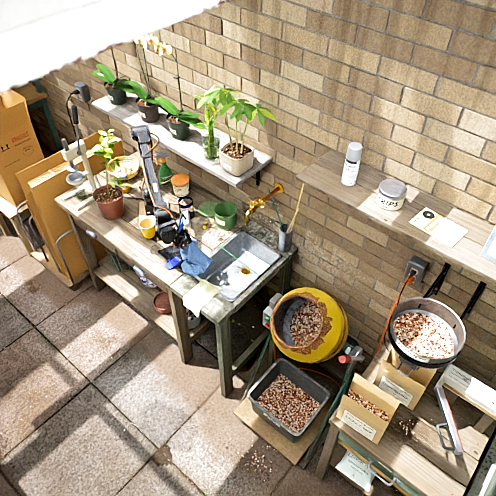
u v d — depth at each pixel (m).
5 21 0.607
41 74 0.615
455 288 1.982
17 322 3.122
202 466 2.521
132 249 2.450
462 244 1.624
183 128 2.299
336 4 1.620
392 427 1.943
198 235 2.531
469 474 1.822
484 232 1.667
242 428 2.667
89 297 3.276
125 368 2.908
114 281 3.099
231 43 2.036
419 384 1.847
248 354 2.746
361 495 2.440
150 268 2.363
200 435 2.634
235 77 2.137
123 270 3.165
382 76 1.665
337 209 2.186
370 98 1.740
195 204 2.702
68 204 2.679
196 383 2.849
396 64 1.599
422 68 1.555
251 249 2.578
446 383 1.828
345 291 2.490
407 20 1.493
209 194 2.834
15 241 3.628
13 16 0.611
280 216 2.493
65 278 3.298
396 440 1.907
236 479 2.480
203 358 2.967
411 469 1.831
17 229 3.309
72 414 2.702
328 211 2.231
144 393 2.799
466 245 1.621
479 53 1.408
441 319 1.794
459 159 1.642
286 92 1.986
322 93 1.877
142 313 3.193
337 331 2.024
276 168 2.302
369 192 1.805
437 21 1.442
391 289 2.247
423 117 1.643
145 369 2.907
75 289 3.305
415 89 1.612
